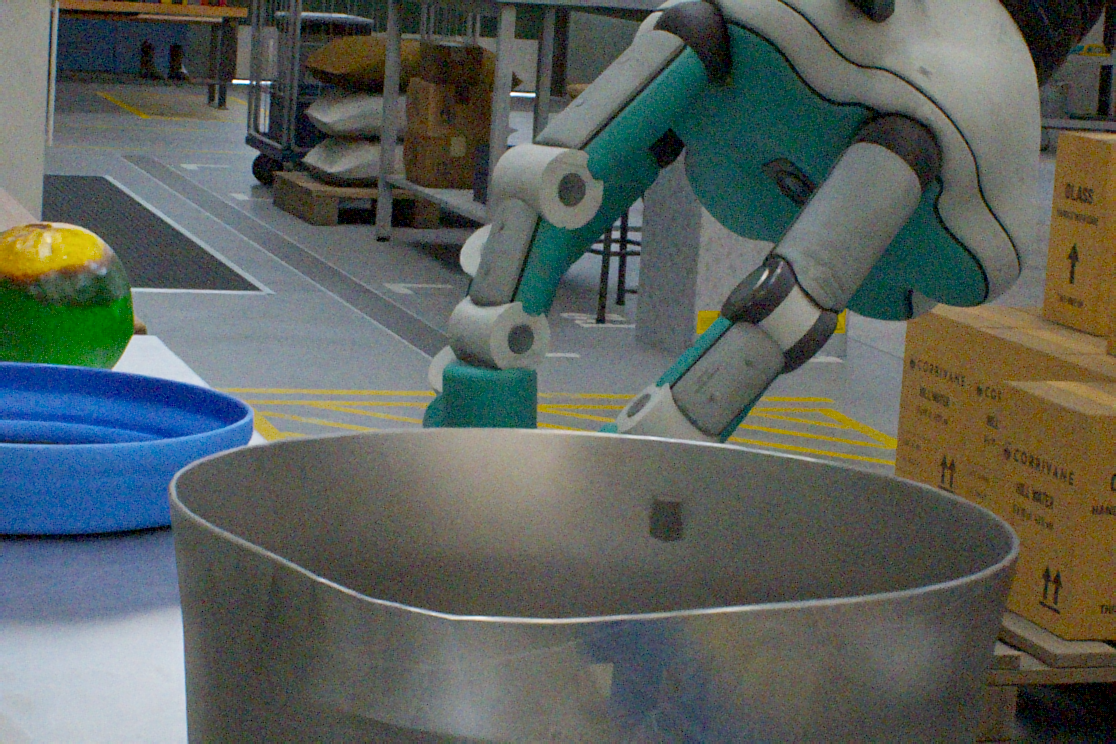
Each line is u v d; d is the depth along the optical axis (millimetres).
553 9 9672
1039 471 4183
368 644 372
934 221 672
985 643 413
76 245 1306
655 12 702
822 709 386
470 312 649
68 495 1034
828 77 662
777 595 484
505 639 363
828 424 6654
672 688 376
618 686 373
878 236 636
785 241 632
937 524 461
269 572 387
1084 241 4902
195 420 1172
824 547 480
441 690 373
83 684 852
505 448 491
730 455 489
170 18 14931
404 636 367
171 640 910
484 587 491
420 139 9290
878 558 471
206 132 13524
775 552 485
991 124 662
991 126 662
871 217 635
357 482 480
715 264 7512
